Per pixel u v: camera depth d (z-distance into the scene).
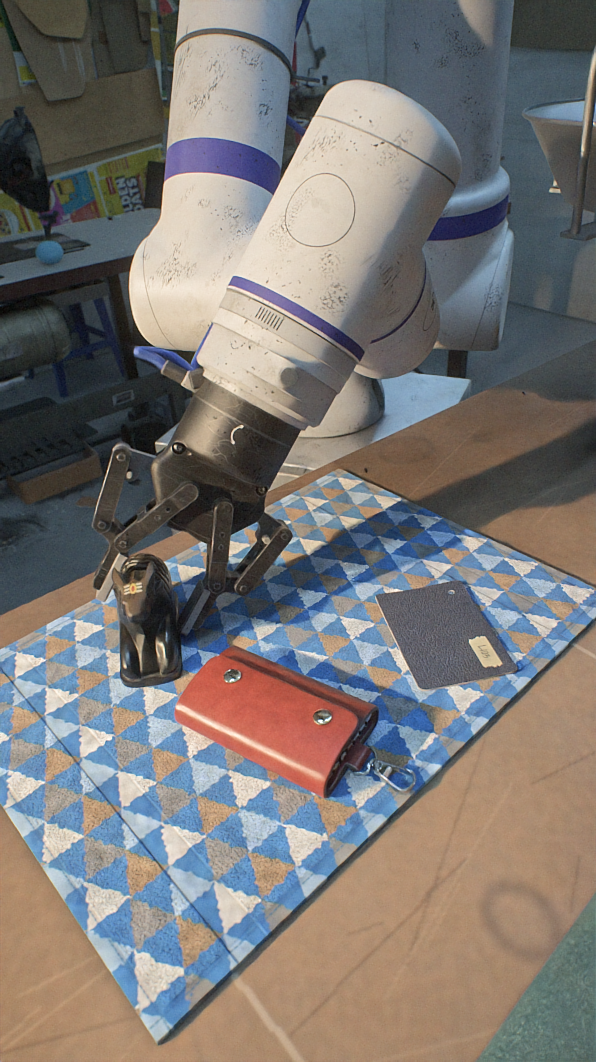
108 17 2.872
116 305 2.519
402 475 0.693
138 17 2.929
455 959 0.329
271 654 0.494
